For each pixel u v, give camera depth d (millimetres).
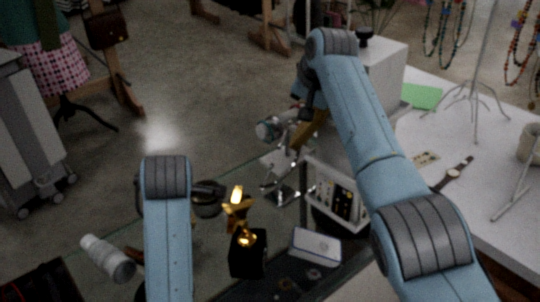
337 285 968
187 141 3018
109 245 1021
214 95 3530
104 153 2945
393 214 481
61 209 2515
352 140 598
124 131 3155
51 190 2486
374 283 1128
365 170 564
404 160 558
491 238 1044
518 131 1394
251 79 3730
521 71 1255
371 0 1256
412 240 459
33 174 2314
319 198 1079
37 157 2300
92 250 1014
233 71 3869
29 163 2272
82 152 2965
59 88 2719
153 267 662
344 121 616
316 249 982
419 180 538
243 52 4193
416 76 1725
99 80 3290
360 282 1060
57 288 972
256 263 942
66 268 988
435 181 1217
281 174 1257
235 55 4145
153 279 664
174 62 4076
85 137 3113
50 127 2337
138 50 4341
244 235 967
